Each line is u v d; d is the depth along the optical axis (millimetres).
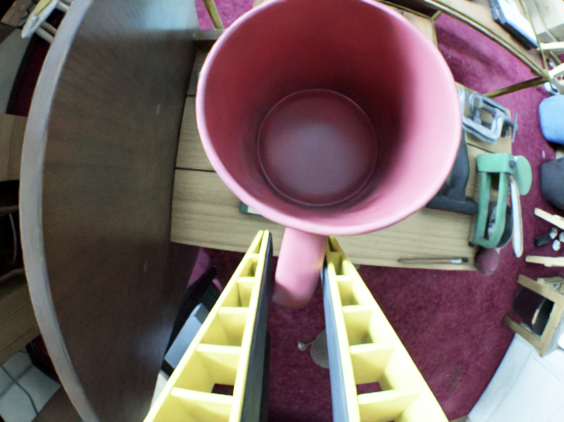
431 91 77
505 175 341
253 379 53
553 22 458
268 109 155
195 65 386
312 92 156
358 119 156
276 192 144
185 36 288
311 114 157
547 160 985
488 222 410
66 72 81
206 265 1001
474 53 895
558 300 701
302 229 70
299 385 1101
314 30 87
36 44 753
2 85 595
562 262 749
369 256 443
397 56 83
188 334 775
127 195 217
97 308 154
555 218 842
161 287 375
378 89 118
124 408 163
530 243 1052
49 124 82
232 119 101
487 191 399
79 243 131
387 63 93
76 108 104
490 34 246
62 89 83
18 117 595
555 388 540
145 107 223
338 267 95
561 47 492
